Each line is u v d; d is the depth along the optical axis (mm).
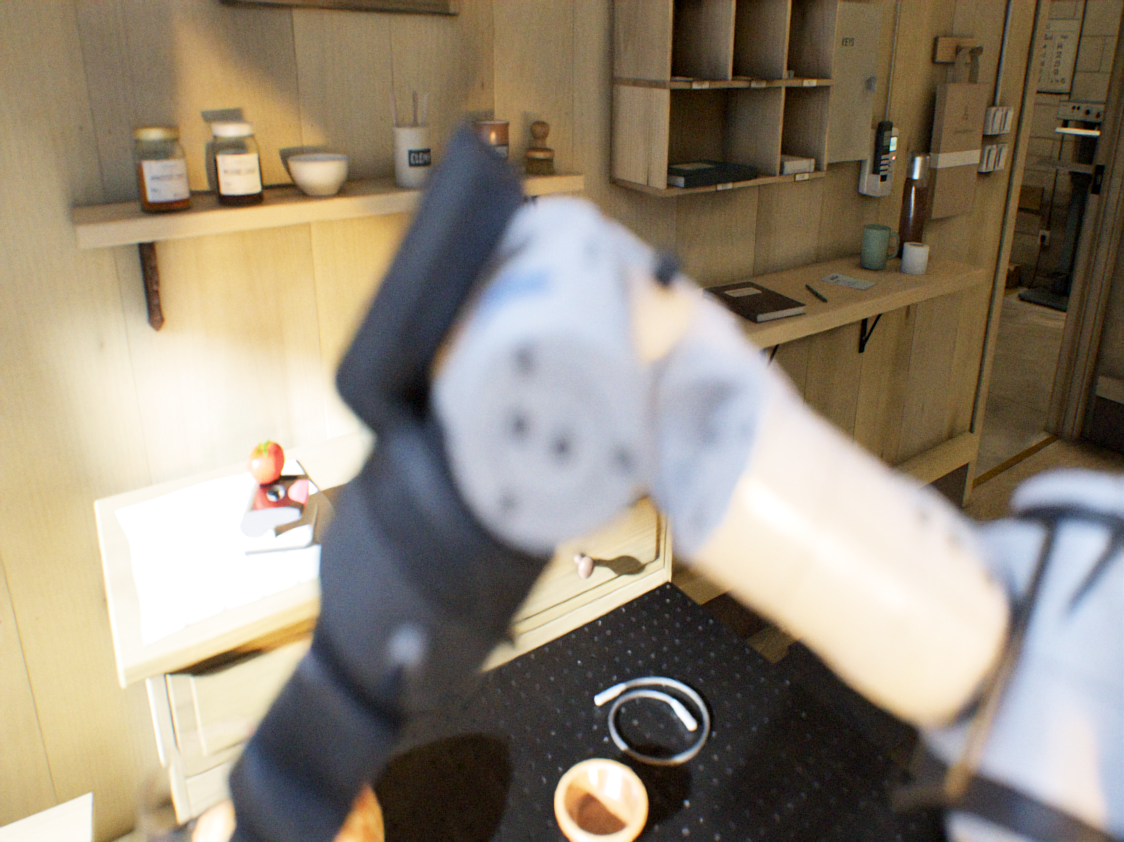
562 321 233
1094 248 3639
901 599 303
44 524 1314
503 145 1494
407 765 958
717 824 889
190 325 1376
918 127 2504
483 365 237
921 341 2817
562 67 1691
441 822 888
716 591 2355
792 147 2045
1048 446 3815
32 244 1215
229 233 1379
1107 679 293
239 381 1448
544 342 234
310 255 1471
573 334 234
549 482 251
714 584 2341
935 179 2504
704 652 1144
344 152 1463
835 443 310
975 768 316
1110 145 3520
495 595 294
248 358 1448
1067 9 5836
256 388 1470
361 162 1485
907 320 2730
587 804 893
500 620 305
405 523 285
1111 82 3490
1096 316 3693
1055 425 3920
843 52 2091
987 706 306
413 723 1018
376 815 816
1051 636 308
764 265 2222
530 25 1624
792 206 2234
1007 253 3012
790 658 2446
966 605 307
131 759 1493
